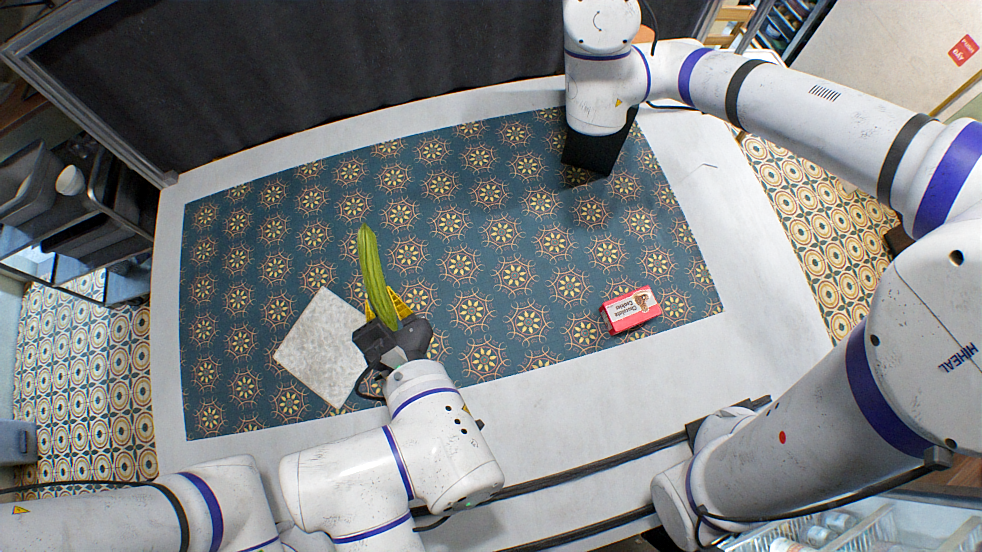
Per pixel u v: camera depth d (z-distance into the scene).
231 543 0.514
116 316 1.786
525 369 0.909
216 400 0.870
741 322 0.944
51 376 1.646
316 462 0.394
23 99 0.755
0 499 1.265
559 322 0.946
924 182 0.226
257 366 0.903
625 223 1.033
